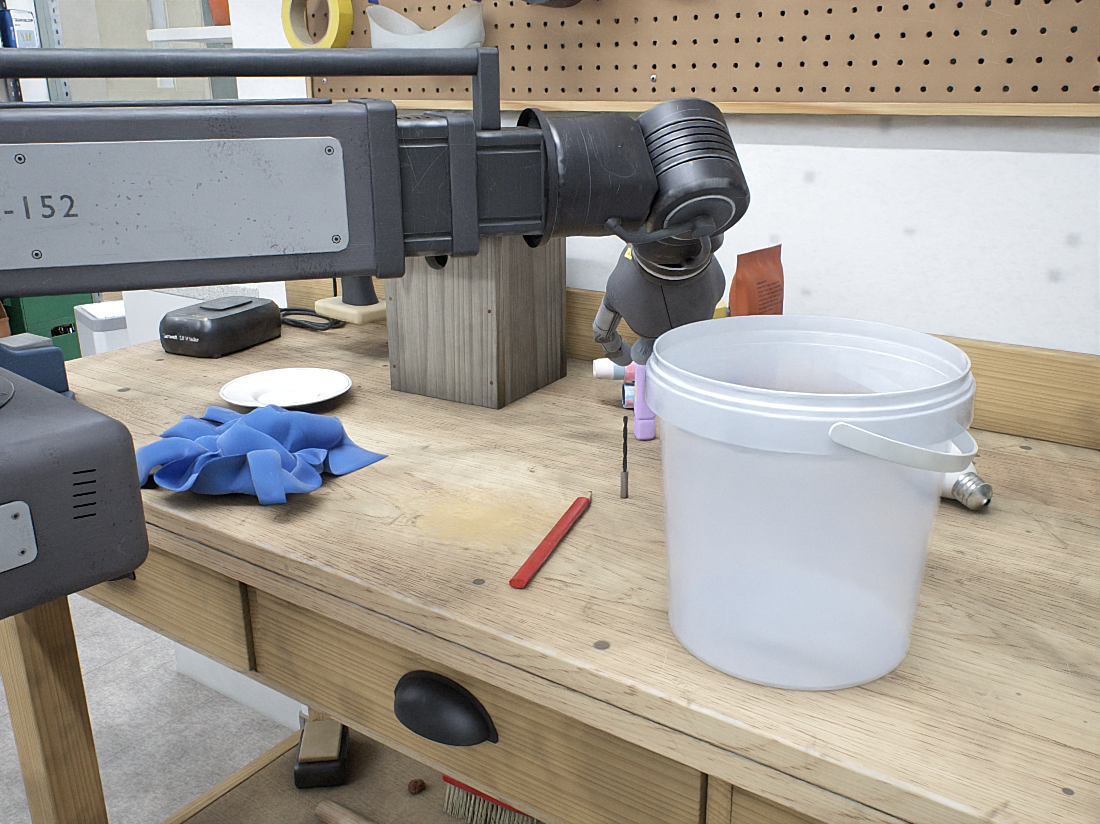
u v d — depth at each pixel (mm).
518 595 701
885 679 600
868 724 559
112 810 1794
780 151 1092
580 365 1261
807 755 540
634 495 867
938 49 954
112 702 2106
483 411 1090
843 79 1011
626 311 750
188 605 946
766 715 567
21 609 504
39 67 511
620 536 790
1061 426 973
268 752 1632
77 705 1278
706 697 584
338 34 1318
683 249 667
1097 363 940
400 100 1347
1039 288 979
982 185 984
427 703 747
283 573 776
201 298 1800
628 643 641
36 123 484
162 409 1107
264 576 793
